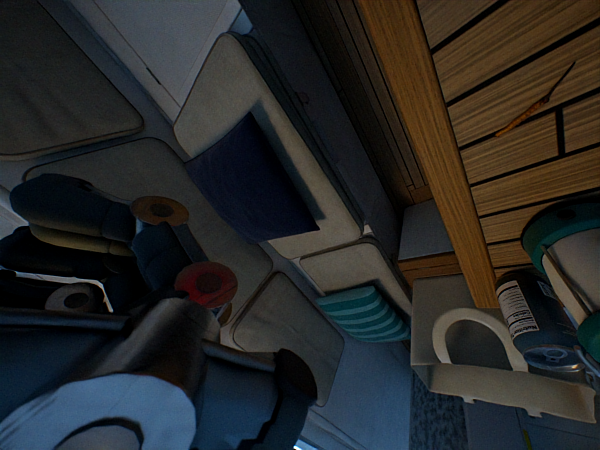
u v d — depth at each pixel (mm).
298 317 984
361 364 1396
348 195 676
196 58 604
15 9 510
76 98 559
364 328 903
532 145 209
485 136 218
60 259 69
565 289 189
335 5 720
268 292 894
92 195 58
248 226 628
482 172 239
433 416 1217
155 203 68
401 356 1935
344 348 1295
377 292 822
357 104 885
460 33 179
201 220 739
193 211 725
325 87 774
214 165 532
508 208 254
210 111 557
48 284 73
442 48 189
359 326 906
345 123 846
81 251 73
